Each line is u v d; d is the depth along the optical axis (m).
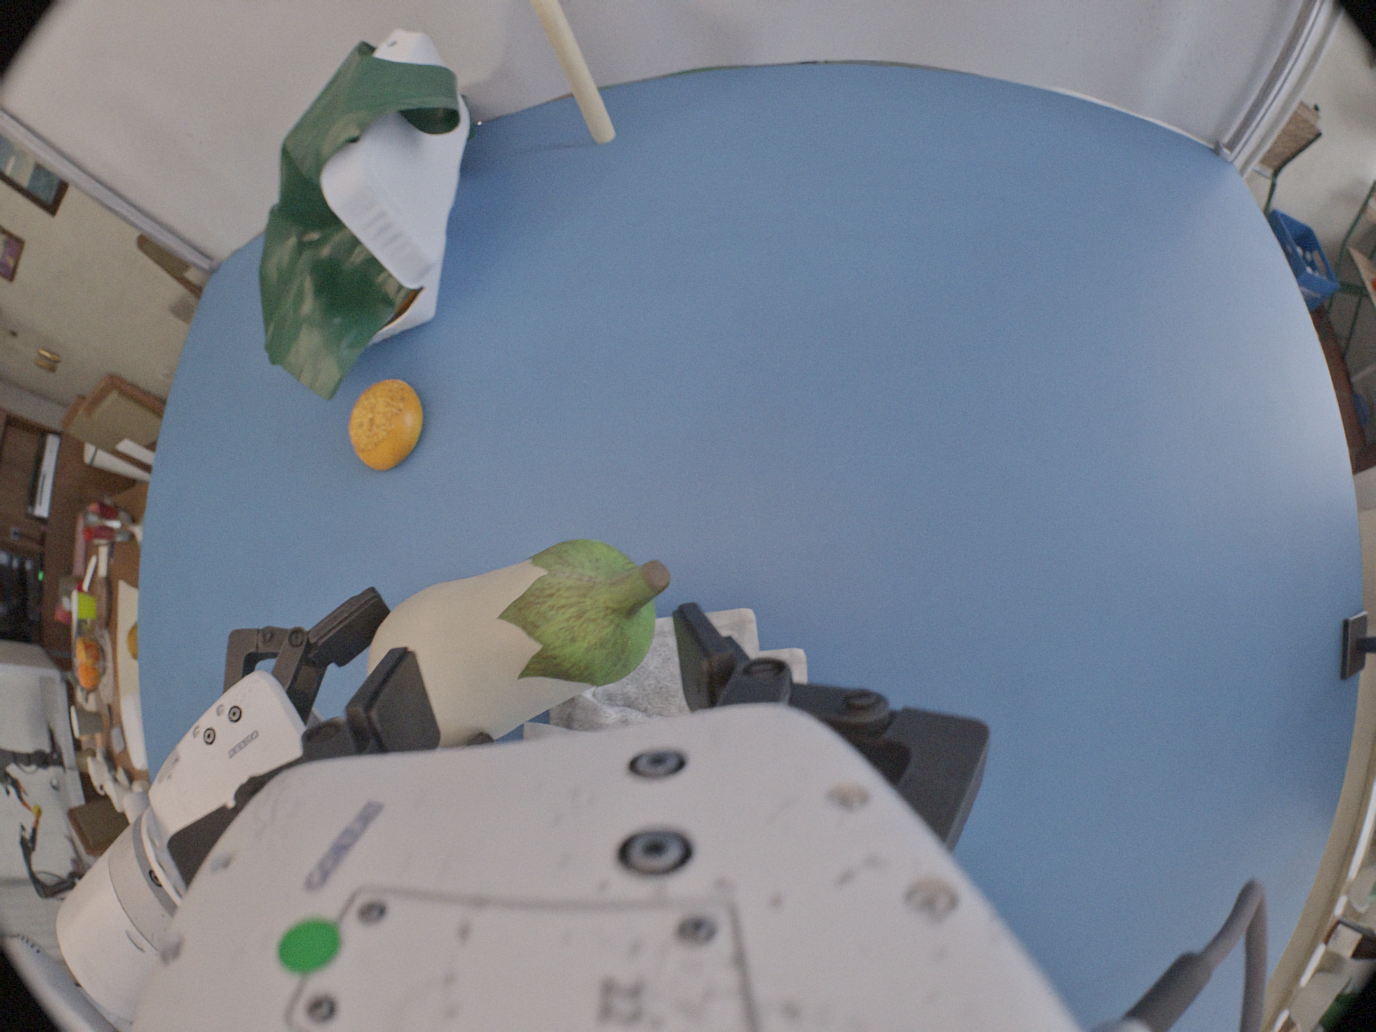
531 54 0.369
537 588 0.152
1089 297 0.294
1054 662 0.260
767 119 0.373
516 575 0.166
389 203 0.253
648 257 0.362
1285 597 0.215
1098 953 0.199
